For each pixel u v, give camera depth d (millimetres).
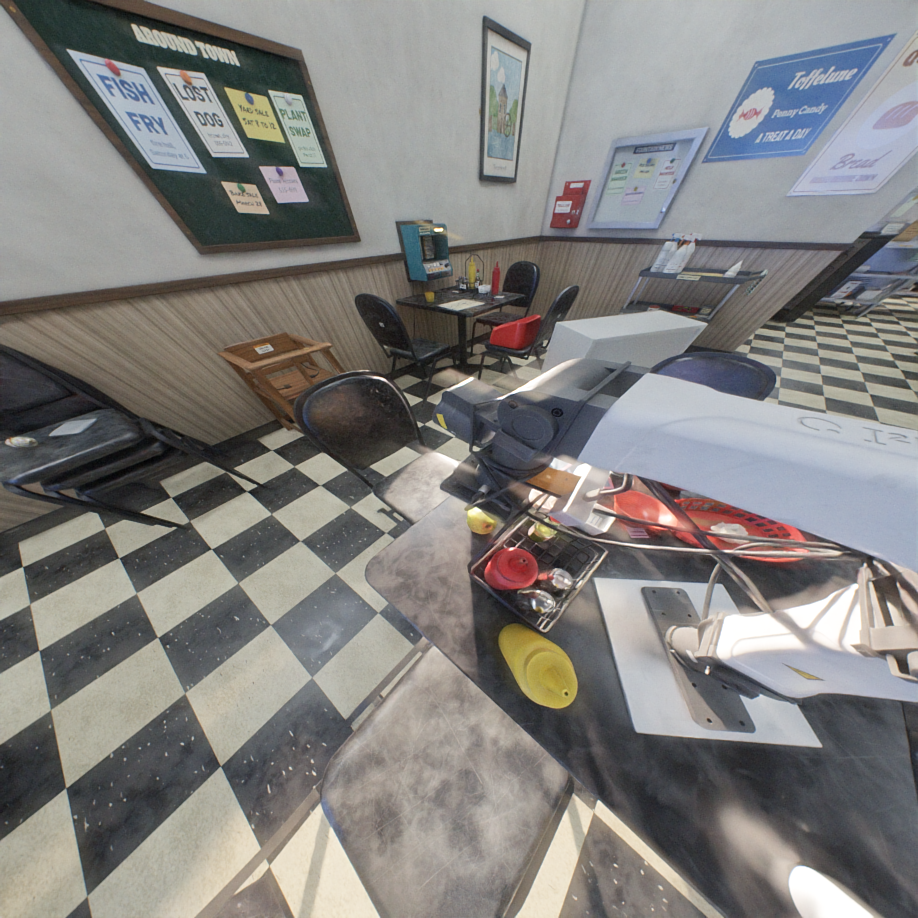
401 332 1488
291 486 1454
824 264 1829
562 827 639
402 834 402
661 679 337
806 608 186
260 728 770
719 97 1583
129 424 940
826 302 4012
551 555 469
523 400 141
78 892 587
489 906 359
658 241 2185
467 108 1477
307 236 1305
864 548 100
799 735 300
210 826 648
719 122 1644
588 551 473
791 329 3166
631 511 518
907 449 83
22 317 891
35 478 787
